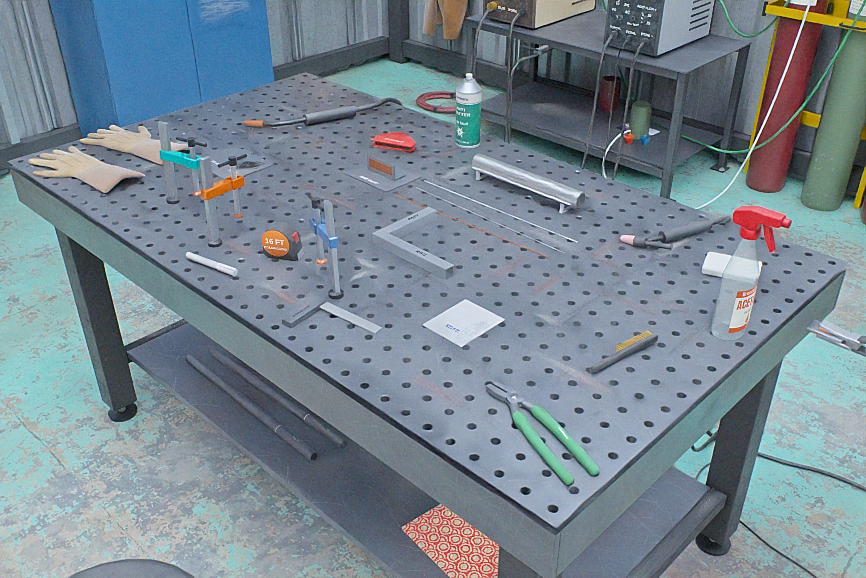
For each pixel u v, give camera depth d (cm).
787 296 168.0
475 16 431.7
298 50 518.8
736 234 189.3
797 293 168.9
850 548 223.8
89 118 421.0
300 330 159.3
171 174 199.8
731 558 221.3
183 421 267.5
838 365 289.3
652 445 134.9
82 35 389.8
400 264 179.3
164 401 275.7
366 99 262.9
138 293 330.3
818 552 222.8
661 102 448.7
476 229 192.0
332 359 151.7
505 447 132.4
